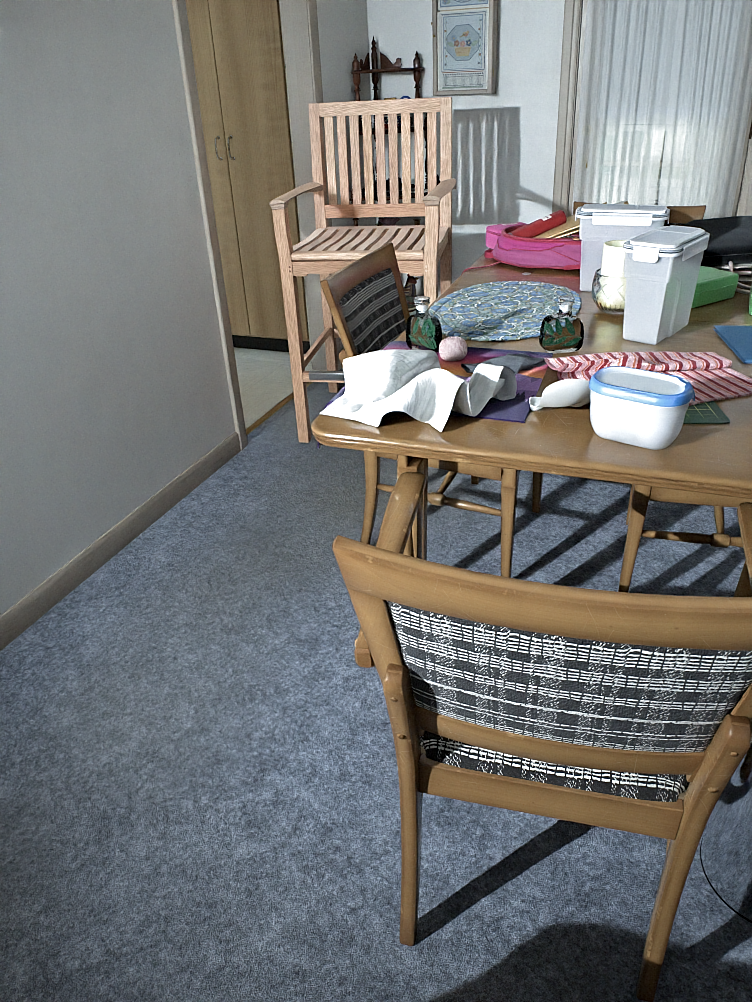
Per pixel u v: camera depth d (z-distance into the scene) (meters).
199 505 2.601
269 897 1.334
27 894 1.353
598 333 1.736
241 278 3.773
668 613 0.689
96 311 2.117
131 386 2.313
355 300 1.969
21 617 2.019
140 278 2.267
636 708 0.823
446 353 1.585
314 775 1.571
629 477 1.164
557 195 3.453
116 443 2.291
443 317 1.887
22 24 1.713
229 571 2.243
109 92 2.012
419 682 0.927
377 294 2.097
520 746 0.950
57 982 1.211
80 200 1.987
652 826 1.006
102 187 2.053
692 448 1.204
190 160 2.391
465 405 1.311
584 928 1.255
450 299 2.033
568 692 0.826
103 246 2.098
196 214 2.470
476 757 1.051
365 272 2.079
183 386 2.565
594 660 0.770
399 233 2.904
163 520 2.523
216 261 2.596
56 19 1.801
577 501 2.502
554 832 1.423
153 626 2.031
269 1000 1.177
